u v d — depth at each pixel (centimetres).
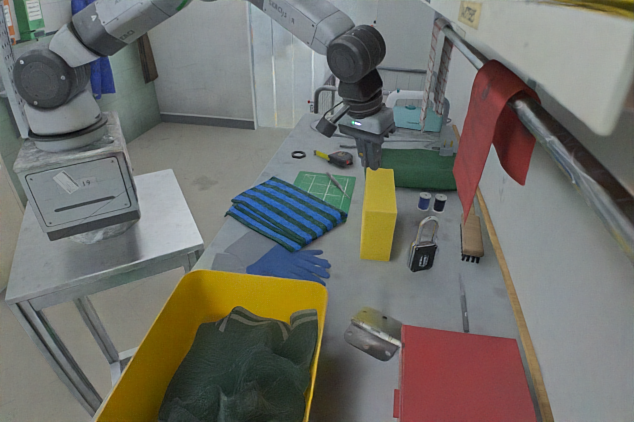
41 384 132.6
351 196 97.7
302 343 56.2
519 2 13.9
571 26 9.4
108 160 69.3
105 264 73.6
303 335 56.9
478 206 96.1
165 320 51.3
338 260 75.9
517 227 73.9
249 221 85.3
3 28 63.8
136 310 170.9
